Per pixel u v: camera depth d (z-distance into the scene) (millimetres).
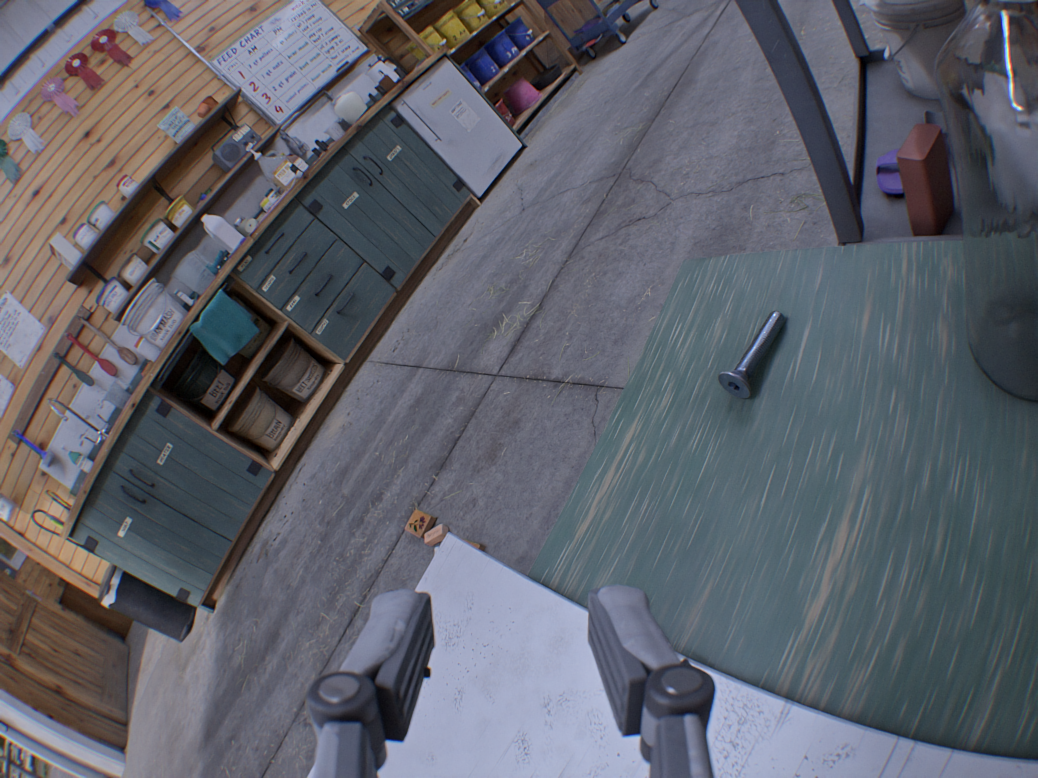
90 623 2914
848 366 251
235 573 2097
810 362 271
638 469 314
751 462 262
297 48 2561
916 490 186
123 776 1694
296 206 2203
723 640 210
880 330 247
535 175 2612
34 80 1478
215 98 2301
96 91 1799
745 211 1256
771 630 198
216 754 1280
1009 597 125
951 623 140
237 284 2167
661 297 1280
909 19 614
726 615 218
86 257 1817
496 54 3273
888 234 672
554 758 211
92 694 2023
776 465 250
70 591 2847
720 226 1291
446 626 320
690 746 53
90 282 1978
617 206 1758
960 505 166
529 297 1762
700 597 233
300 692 1226
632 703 71
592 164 2180
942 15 555
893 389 223
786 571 211
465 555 354
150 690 2072
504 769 222
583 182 2110
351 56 2806
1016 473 150
